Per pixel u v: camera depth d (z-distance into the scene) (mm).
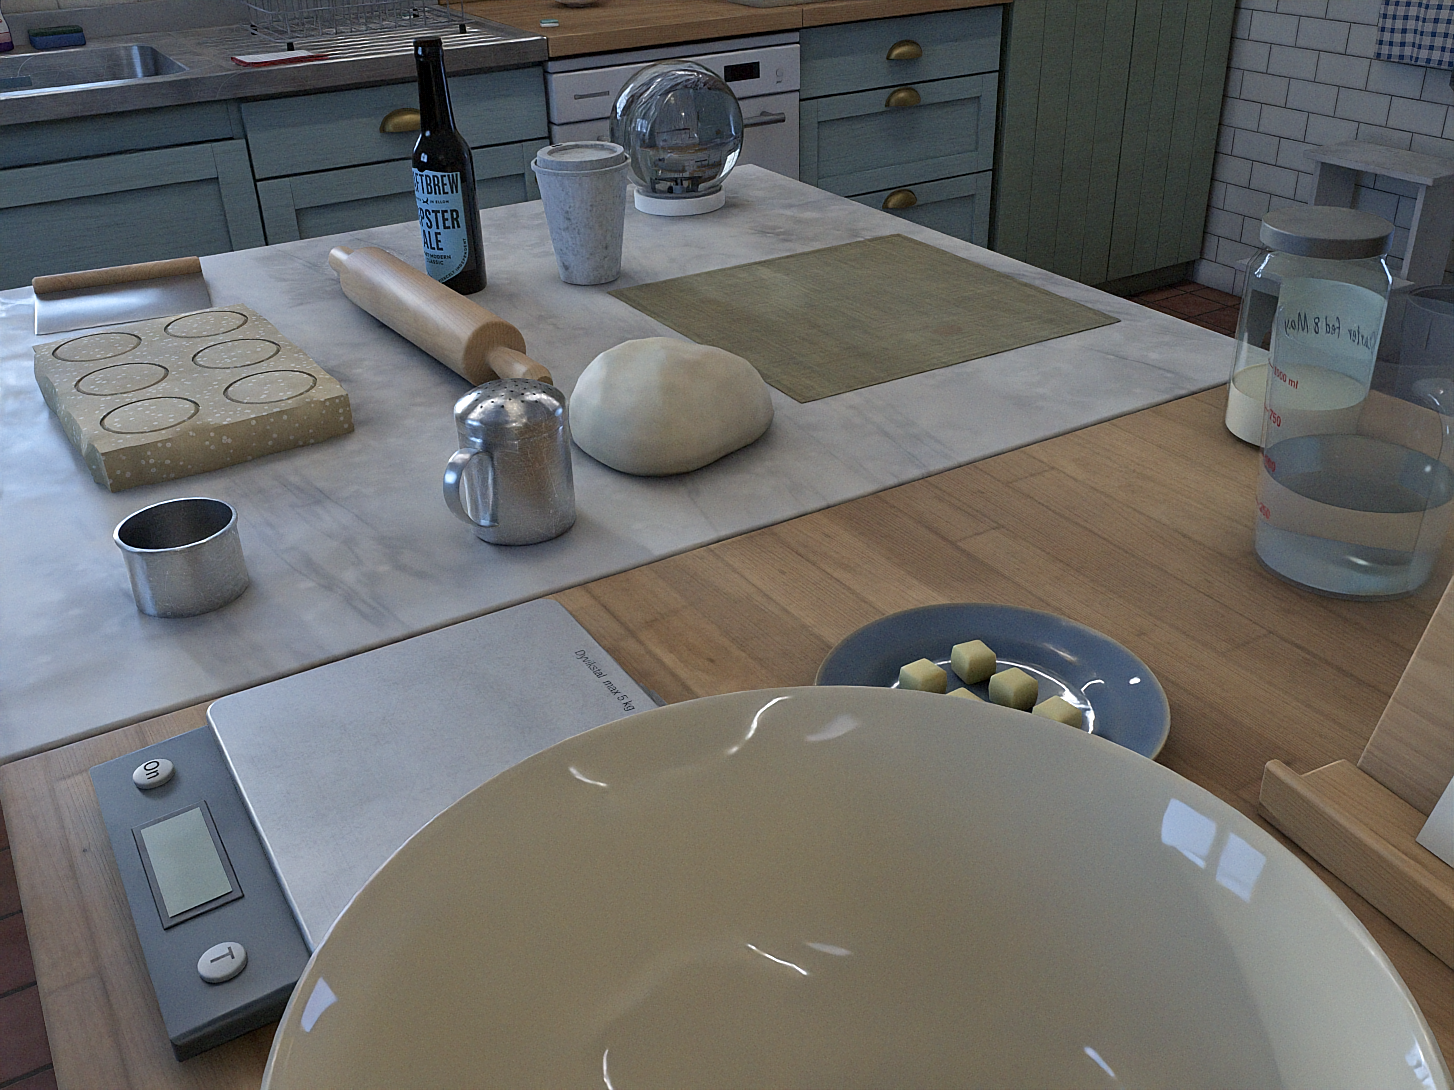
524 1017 433
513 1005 429
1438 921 527
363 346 1167
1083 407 1015
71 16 2768
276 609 788
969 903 466
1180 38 3588
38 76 2671
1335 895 376
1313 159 3364
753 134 3020
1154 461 931
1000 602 775
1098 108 3537
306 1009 352
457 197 1235
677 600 785
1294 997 375
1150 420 991
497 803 427
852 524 862
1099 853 437
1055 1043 448
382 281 1168
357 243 1442
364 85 2580
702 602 783
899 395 1043
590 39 2723
